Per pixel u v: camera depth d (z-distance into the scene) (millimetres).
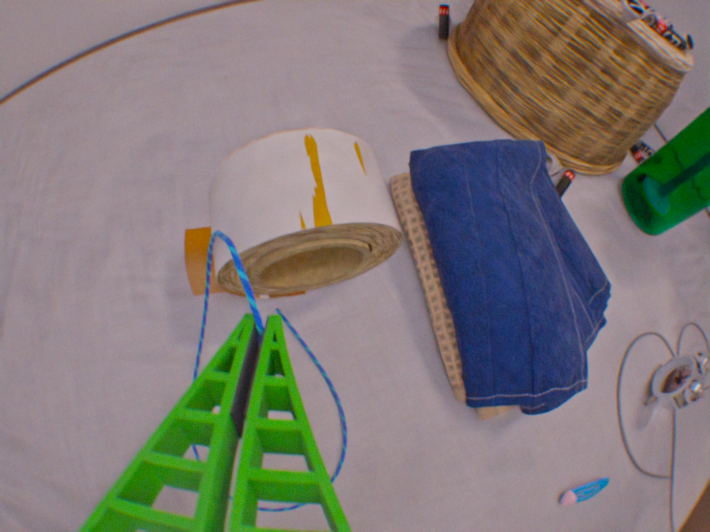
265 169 147
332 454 199
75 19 245
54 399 169
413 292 248
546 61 251
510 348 197
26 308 185
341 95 308
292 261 215
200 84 289
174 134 264
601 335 264
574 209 311
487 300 204
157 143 258
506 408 213
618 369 255
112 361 191
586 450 222
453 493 199
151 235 229
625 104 239
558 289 209
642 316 282
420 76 340
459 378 220
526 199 239
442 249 218
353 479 194
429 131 310
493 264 207
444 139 309
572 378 188
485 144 233
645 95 222
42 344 180
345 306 236
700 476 222
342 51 336
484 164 228
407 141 300
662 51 183
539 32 237
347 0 386
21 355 172
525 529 192
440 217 220
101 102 265
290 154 149
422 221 244
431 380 227
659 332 280
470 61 329
